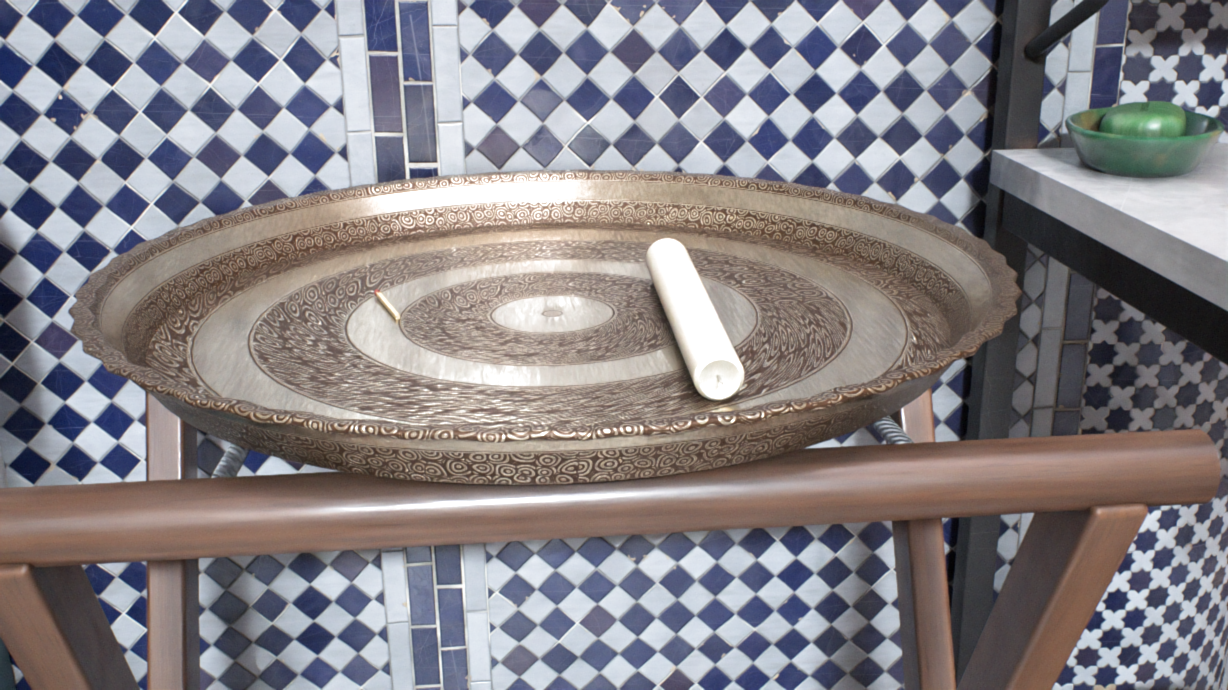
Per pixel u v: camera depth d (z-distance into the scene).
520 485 0.428
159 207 0.775
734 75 0.780
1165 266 0.572
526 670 0.907
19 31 0.734
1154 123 0.680
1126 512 0.447
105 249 0.780
